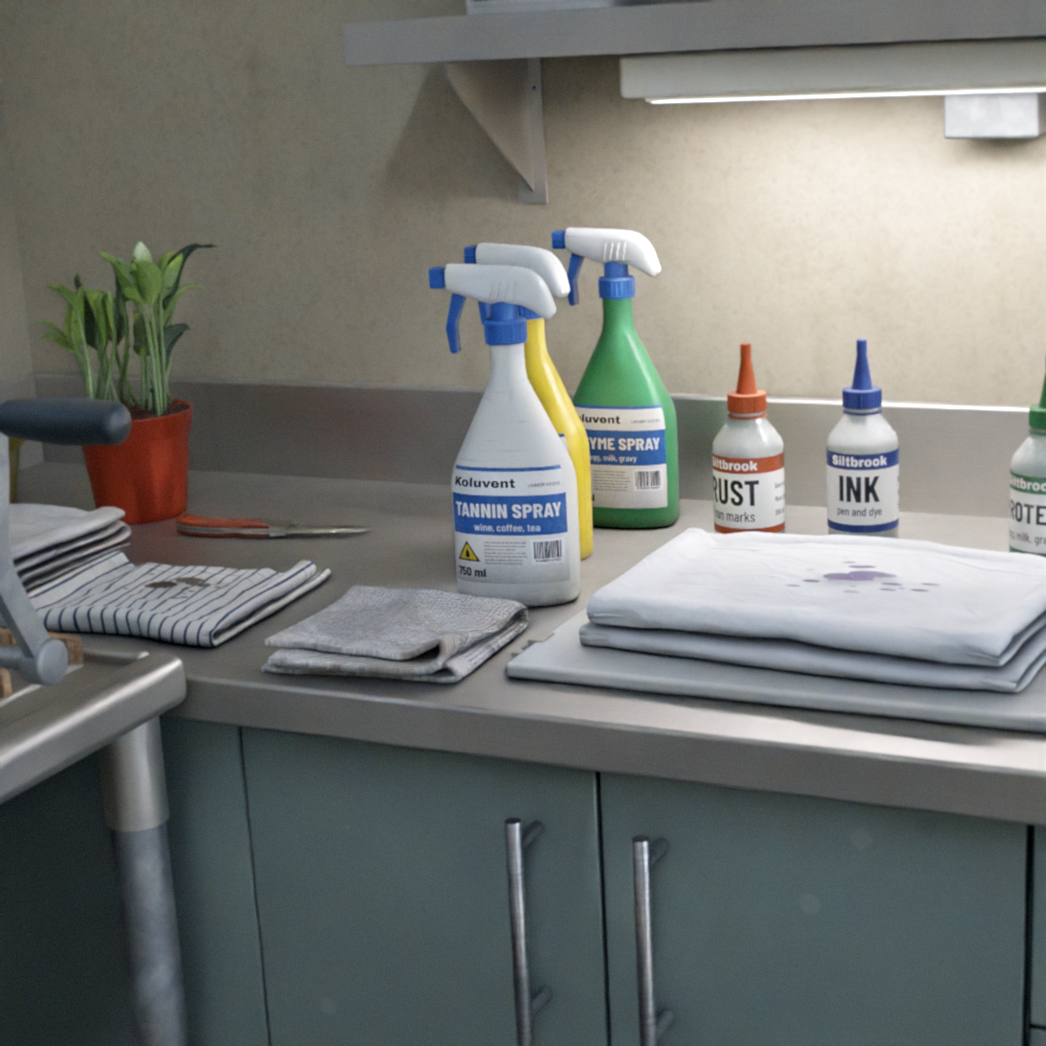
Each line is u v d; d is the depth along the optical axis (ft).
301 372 6.652
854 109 5.608
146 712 4.405
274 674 4.559
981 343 5.617
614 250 5.558
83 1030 5.193
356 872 4.649
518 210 6.149
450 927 4.569
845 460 5.265
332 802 4.628
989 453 5.593
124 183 6.777
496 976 4.546
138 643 4.854
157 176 6.710
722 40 5.082
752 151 5.771
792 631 4.221
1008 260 5.524
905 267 5.658
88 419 3.568
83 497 6.502
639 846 4.122
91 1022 5.172
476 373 6.359
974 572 4.570
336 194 6.420
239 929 4.863
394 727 4.363
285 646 4.561
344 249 6.459
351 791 4.595
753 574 4.589
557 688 4.358
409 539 5.728
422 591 4.854
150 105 6.650
